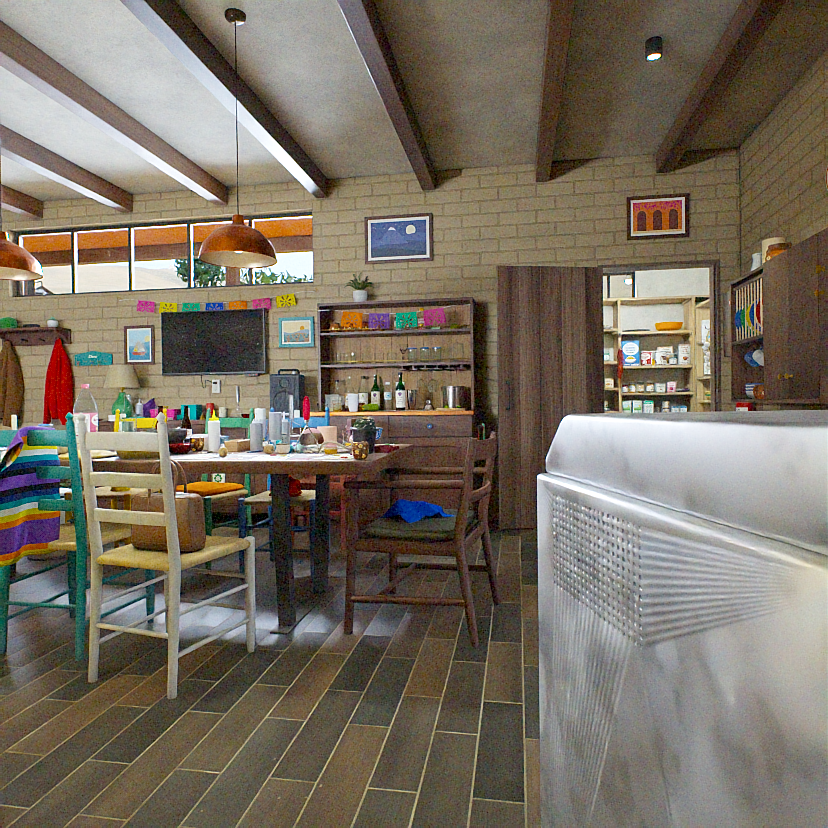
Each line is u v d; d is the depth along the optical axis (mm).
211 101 3789
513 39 3178
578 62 3402
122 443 2043
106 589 3239
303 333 5162
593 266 4759
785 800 439
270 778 1591
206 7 2891
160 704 1989
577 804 788
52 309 5592
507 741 1748
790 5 2930
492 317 4898
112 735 1806
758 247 4242
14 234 5738
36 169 4437
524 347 4613
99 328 5507
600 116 4055
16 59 3053
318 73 3483
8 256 3059
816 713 410
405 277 5018
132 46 3198
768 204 4069
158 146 4263
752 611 469
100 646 2474
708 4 2915
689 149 4611
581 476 796
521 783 1556
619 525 671
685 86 3679
